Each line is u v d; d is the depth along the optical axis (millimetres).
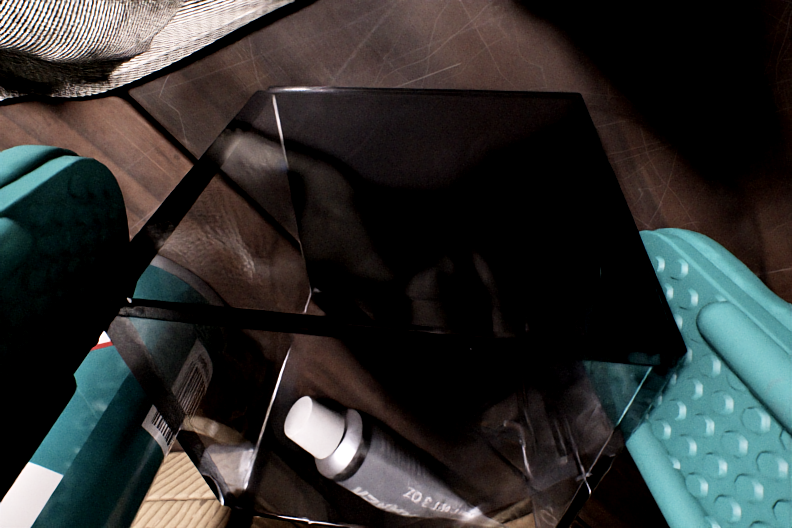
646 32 100
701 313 58
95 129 137
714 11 95
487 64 109
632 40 101
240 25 109
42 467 118
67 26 110
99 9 108
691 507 58
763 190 119
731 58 101
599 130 115
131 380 143
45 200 56
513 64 108
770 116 107
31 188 54
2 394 51
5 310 51
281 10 107
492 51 107
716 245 69
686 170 119
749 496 51
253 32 112
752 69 101
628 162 120
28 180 55
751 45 98
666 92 107
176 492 261
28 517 112
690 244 69
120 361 143
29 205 53
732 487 54
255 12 107
